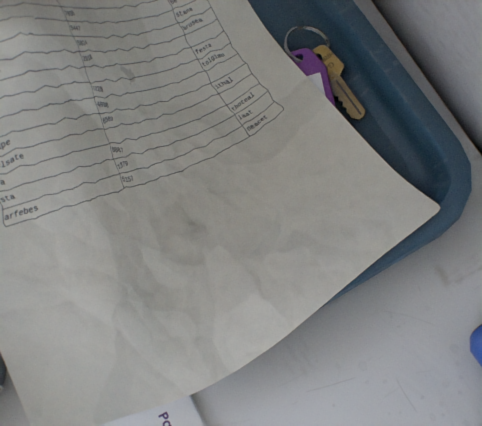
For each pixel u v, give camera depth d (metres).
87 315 0.404
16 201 0.399
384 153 0.475
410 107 0.462
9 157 0.396
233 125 0.485
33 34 0.399
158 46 0.484
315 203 0.461
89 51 0.436
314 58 0.487
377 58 0.473
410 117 0.465
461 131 0.479
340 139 0.472
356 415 0.433
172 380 0.422
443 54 0.467
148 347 0.416
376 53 0.474
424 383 0.436
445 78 0.480
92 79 0.432
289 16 0.507
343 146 0.471
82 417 0.419
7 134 0.395
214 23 0.504
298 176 0.470
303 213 0.459
